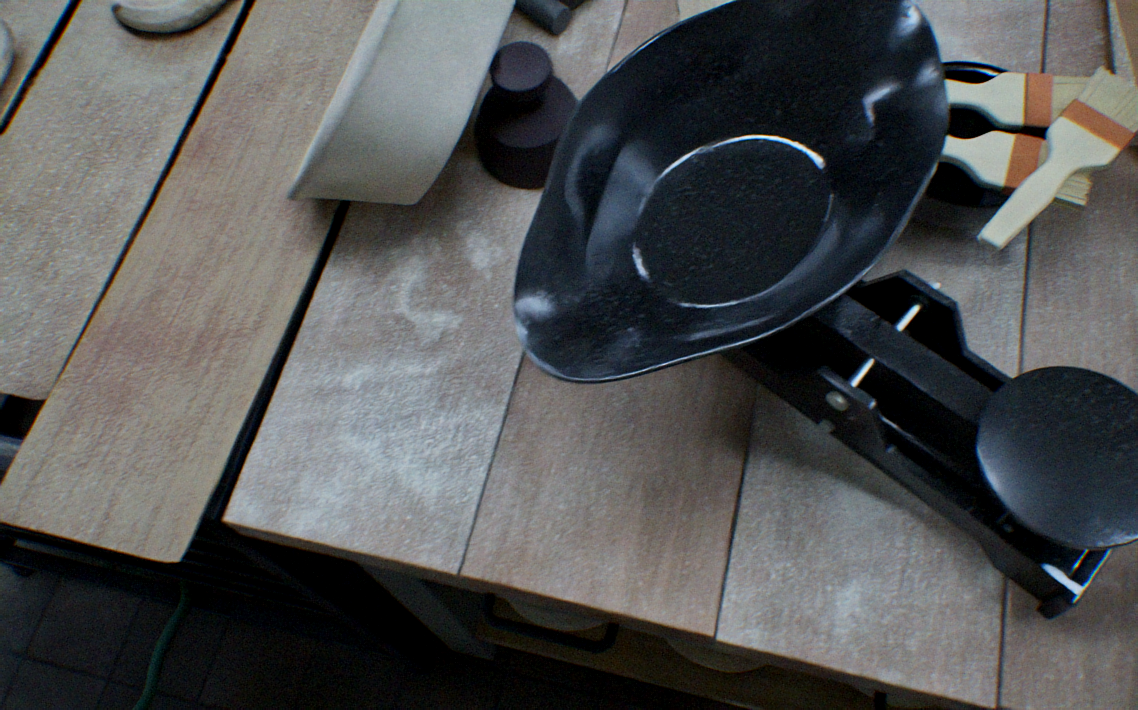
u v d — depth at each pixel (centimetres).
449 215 91.3
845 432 75.4
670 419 81.4
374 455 81.7
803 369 73.9
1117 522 64.4
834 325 73.7
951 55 95.4
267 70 99.1
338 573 119.4
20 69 100.9
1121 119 79.0
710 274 73.4
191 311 87.4
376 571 108.8
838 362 76.8
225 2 103.1
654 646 138.7
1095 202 87.7
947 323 74.4
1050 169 77.6
